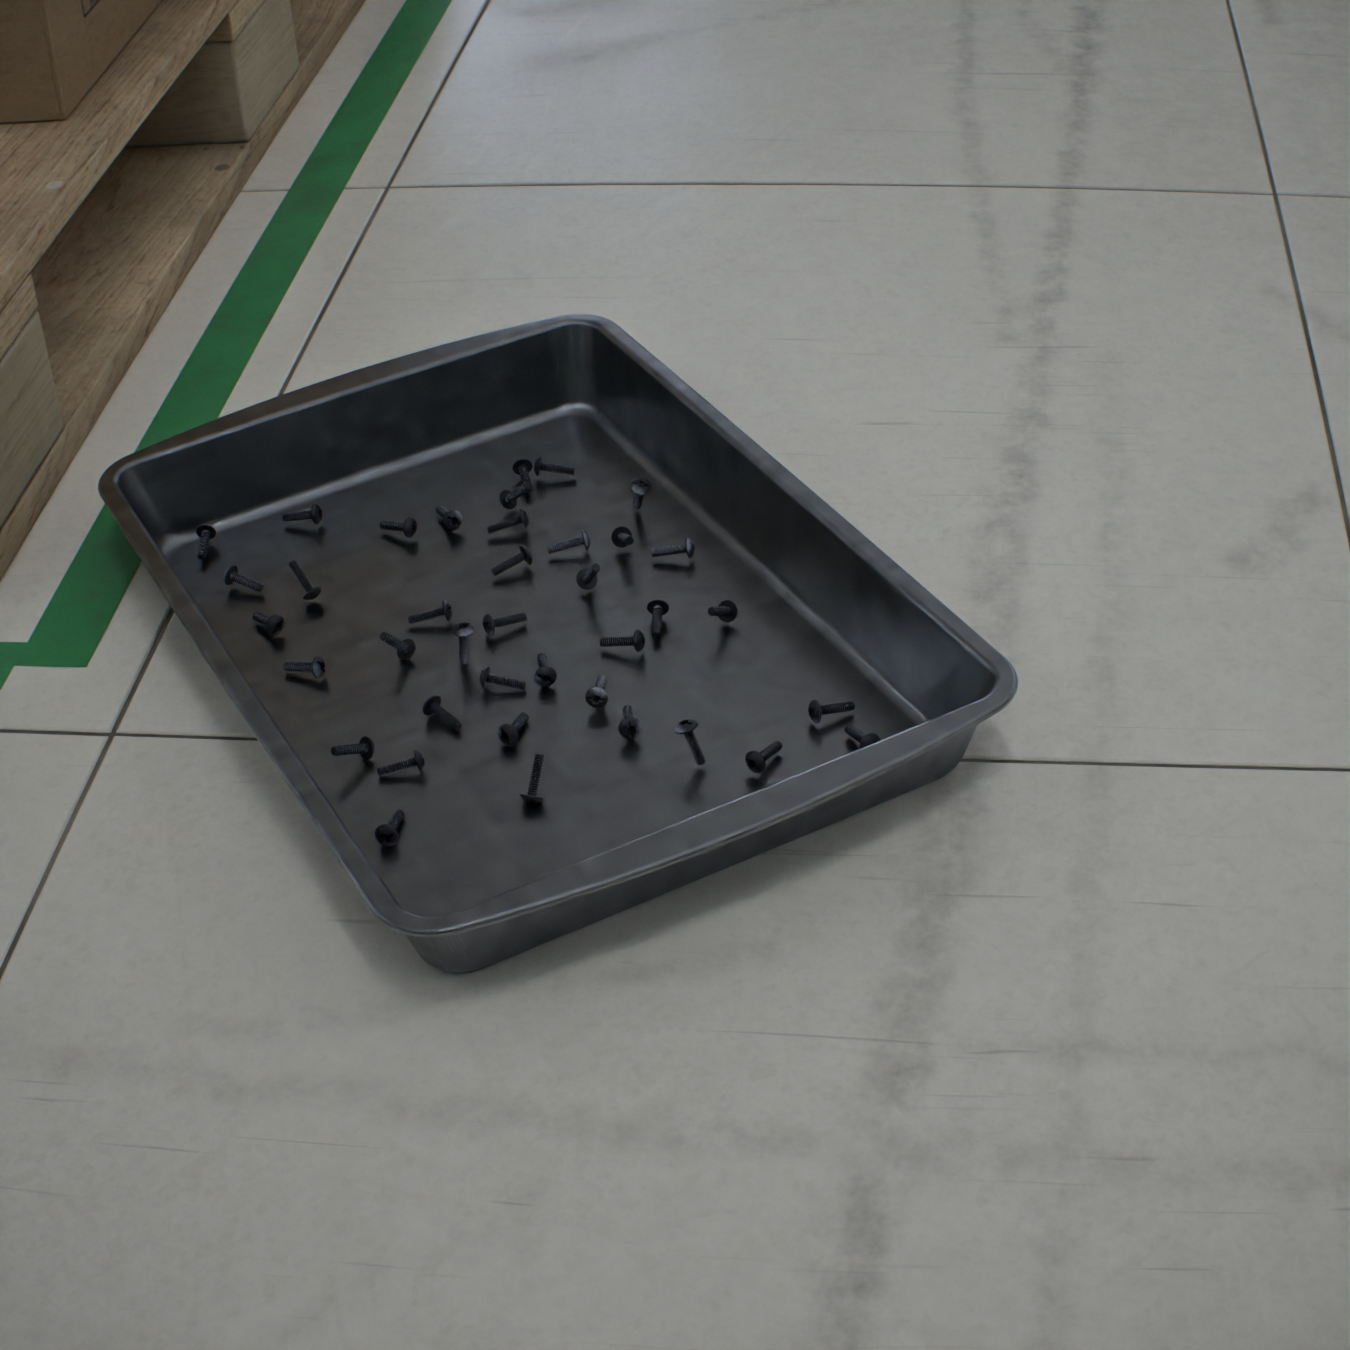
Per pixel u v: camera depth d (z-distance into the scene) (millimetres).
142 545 1139
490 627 1137
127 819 1050
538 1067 914
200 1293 830
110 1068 925
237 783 1066
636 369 1257
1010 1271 818
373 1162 879
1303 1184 839
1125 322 1362
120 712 1118
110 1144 891
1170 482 1221
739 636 1132
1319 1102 871
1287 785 1020
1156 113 1606
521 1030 931
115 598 1193
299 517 1230
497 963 963
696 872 986
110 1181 876
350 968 965
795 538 1144
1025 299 1391
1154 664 1097
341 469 1261
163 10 1503
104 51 1413
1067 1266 818
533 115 1655
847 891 985
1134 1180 848
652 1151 876
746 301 1407
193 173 1565
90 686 1134
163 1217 860
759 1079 902
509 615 1146
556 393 1306
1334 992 917
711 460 1203
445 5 1852
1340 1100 870
